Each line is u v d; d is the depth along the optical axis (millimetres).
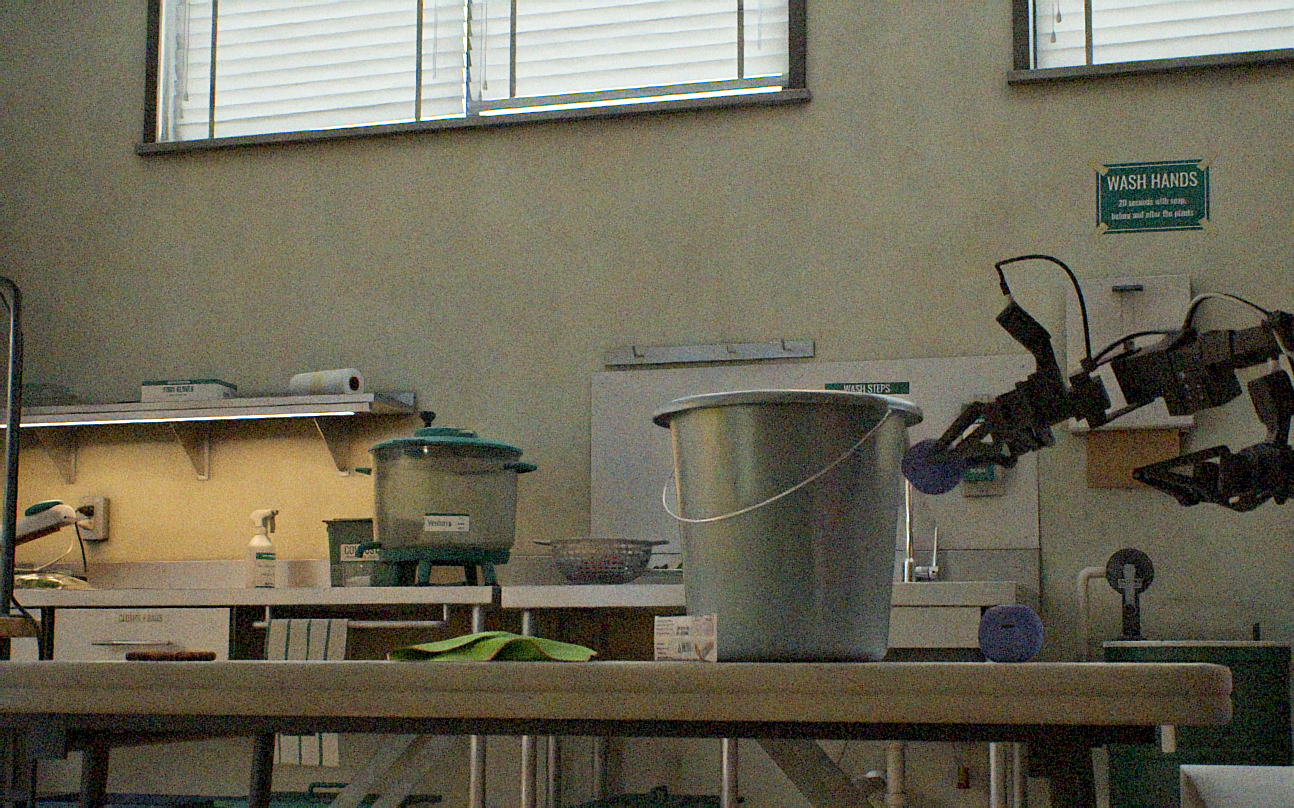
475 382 4691
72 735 1729
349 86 4942
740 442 1812
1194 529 4170
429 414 4344
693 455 1852
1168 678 1411
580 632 4546
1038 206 4342
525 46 4803
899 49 4474
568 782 4516
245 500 4837
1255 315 4181
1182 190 4251
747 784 4393
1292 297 4163
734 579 1815
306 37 4984
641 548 4018
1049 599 4243
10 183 5138
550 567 4570
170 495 4899
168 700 1631
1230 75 4251
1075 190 4322
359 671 1586
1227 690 1425
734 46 4647
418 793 4620
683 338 4550
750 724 1537
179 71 5089
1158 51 4362
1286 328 1531
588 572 4101
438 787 4607
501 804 4557
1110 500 4228
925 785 4277
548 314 4655
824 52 4525
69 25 5137
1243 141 4228
